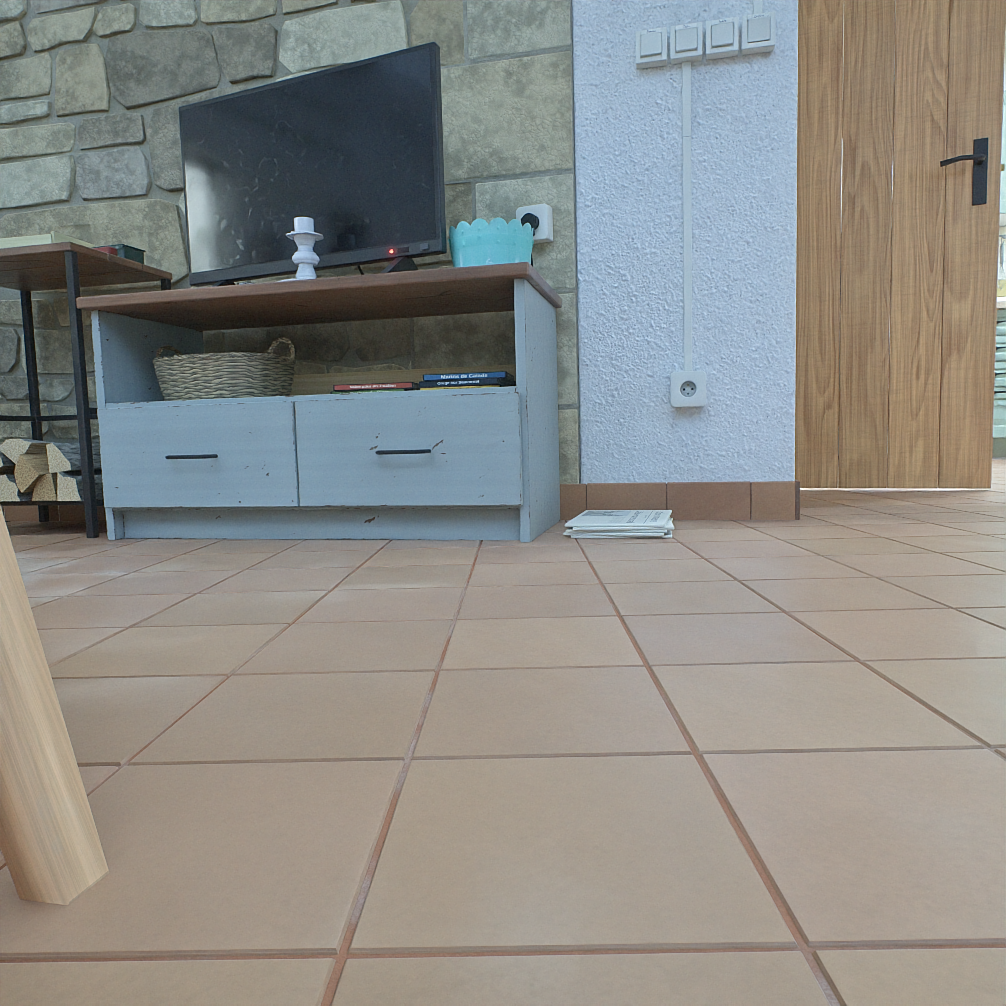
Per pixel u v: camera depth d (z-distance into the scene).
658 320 1.872
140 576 1.295
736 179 1.801
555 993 0.304
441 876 0.387
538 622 0.903
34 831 0.370
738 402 1.848
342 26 1.988
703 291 1.842
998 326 4.368
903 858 0.392
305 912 0.360
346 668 0.743
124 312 1.800
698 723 0.579
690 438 1.881
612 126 1.852
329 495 1.645
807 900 0.359
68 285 1.796
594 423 1.931
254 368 1.783
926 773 0.487
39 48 2.192
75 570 1.377
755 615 0.909
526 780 0.492
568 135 1.878
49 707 0.391
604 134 1.858
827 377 2.610
